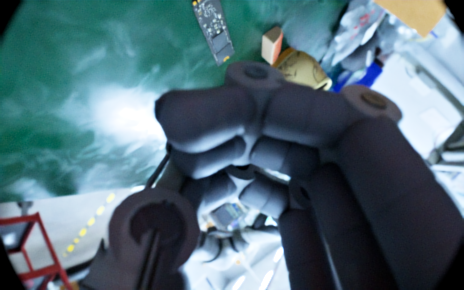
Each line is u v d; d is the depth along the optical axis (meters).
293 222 0.073
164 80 0.193
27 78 0.112
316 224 0.071
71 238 2.055
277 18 0.229
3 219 0.966
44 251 1.866
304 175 0.070
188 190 0.062
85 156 0.196
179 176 0.067
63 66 0.124
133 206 0.052
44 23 0.099
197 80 0.223
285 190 0.078
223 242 0.558
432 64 0.834
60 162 0.179
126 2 0.121
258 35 0.231
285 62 0.285
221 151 0.062
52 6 0.095
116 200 2.105
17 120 0.125
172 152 0.060
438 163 0.777
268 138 0.067
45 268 0.988
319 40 0.343
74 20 0.109
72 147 0.177
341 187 0.058
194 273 4.685
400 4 0.240
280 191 0.078
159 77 0.186
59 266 1.059
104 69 0.145
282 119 0.052
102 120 0.179
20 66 0.105
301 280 0.062
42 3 0.091
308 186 0.069
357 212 0.053
